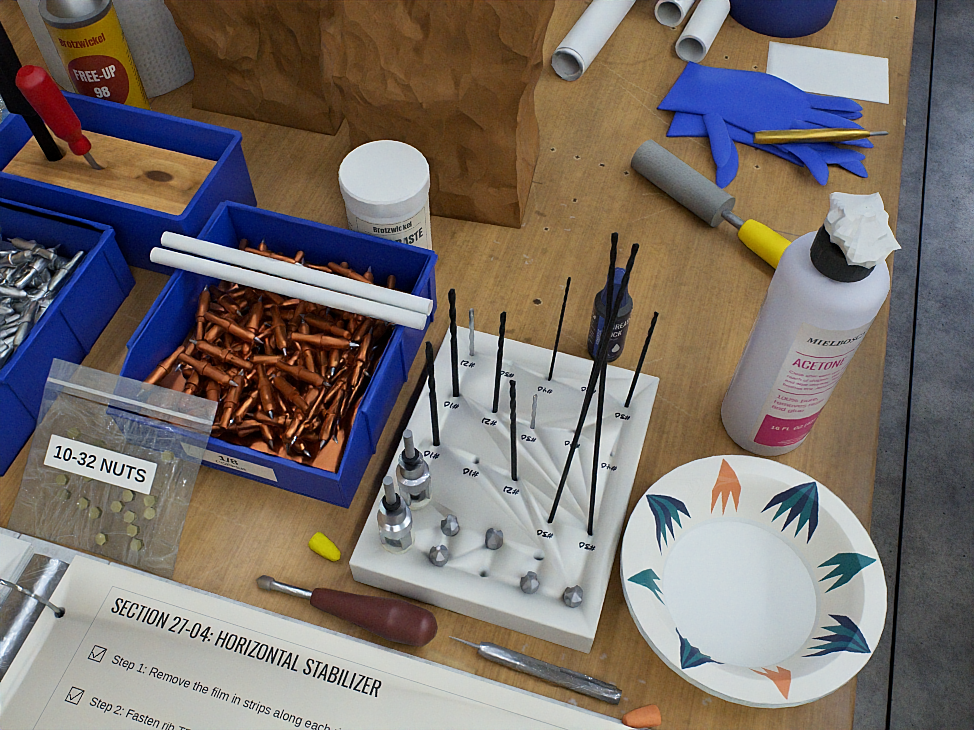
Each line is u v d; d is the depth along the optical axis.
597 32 0.960
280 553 0.667
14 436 0.703
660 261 0.825
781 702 0.560
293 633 0.615
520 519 0.648
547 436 0.686
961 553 1.637
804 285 0.566
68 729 0.580
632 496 0.693
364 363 0.699
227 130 0.797
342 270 0.739
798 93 0.935
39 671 0.601
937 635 1.554
